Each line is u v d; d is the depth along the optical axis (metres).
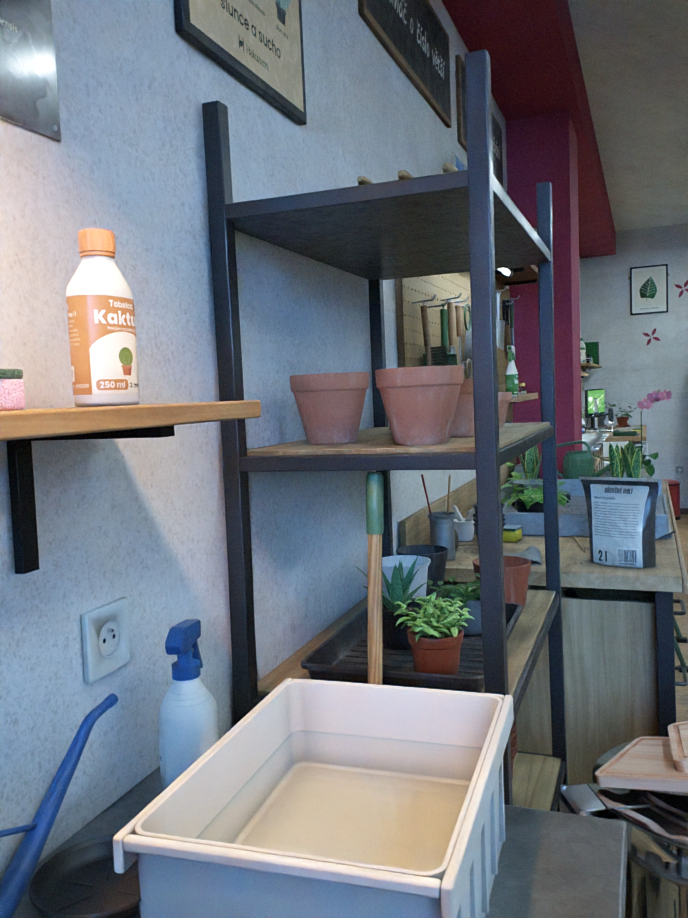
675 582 1.962
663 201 7.161
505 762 1.155
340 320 1.819
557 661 1.884
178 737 0.990
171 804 0.713
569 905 0.782
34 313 0.911
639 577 1.989
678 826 1.402
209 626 1.254
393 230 1.386
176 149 1.194
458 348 2.854
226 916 0.633
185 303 1.205
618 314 8.503
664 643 1.991
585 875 0.828
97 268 0.776
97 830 0.957
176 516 1.171
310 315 1.655
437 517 2.226
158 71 1.155
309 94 1.674
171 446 1.162
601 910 0.774
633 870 1.436
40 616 0.911
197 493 1.226
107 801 1.019
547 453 1.856
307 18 1.673
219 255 1.252
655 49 3.880
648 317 8.407
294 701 0.971
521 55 3.274
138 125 1.106
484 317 1.118
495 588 1.141
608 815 1.496
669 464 8.440
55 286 0.944
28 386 0.899
